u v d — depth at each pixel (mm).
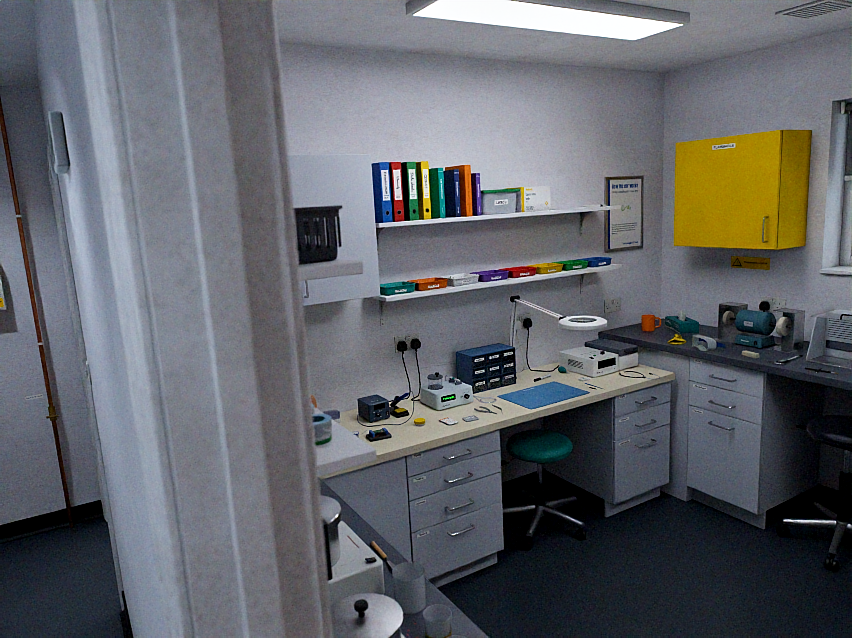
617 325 4066
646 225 4081
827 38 3153
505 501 3719
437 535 2815
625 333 3872
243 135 537
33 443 3591
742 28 2954
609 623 2622
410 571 1509
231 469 558
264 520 580
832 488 3446
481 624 2660
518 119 3452
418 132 3150
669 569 2969
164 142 507
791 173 3232
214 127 513
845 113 3193
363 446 1085
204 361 546
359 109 2975
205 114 508
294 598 620
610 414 3336
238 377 550
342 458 1040
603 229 3889
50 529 3678
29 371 3534
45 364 3519
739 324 3429
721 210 3473
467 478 2859
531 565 3063
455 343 3434
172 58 502
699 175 3558
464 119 3276
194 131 506
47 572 3237
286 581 613
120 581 2858
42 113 3406
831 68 3157
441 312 3361
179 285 527
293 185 2554
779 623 2566
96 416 2654
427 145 3185
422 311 3300
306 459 607
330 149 2928
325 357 3053
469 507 2888
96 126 531
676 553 3096
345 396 3136
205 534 566
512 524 3454
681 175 3658
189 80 499
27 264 3412
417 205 2966
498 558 3138
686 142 3600
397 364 3265
